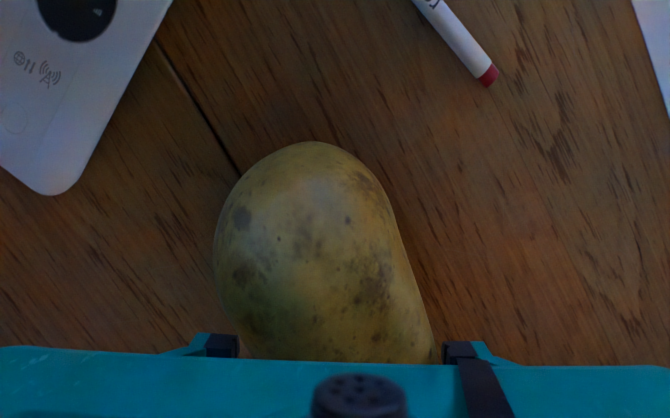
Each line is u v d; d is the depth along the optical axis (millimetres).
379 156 249
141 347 261
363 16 235
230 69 236
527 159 254
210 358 163
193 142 241
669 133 257
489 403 121
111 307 255
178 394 141
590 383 154
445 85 244
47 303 252
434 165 252
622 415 137
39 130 222
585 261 268
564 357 279
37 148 224
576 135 253
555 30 242
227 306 197
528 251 264
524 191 258
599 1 241
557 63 245
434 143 249
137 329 258
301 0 232
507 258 264
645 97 252
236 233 190
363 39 237
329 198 188
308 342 182
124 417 129
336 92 241
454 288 266
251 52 235
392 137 247
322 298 182
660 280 274
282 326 184
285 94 240
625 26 244
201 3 229
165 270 253
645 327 279
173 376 150
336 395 51
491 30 240
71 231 246
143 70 233
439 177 253
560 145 254
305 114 242
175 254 252
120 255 250
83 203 243
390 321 192
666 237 269
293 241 183
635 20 244
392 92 243
